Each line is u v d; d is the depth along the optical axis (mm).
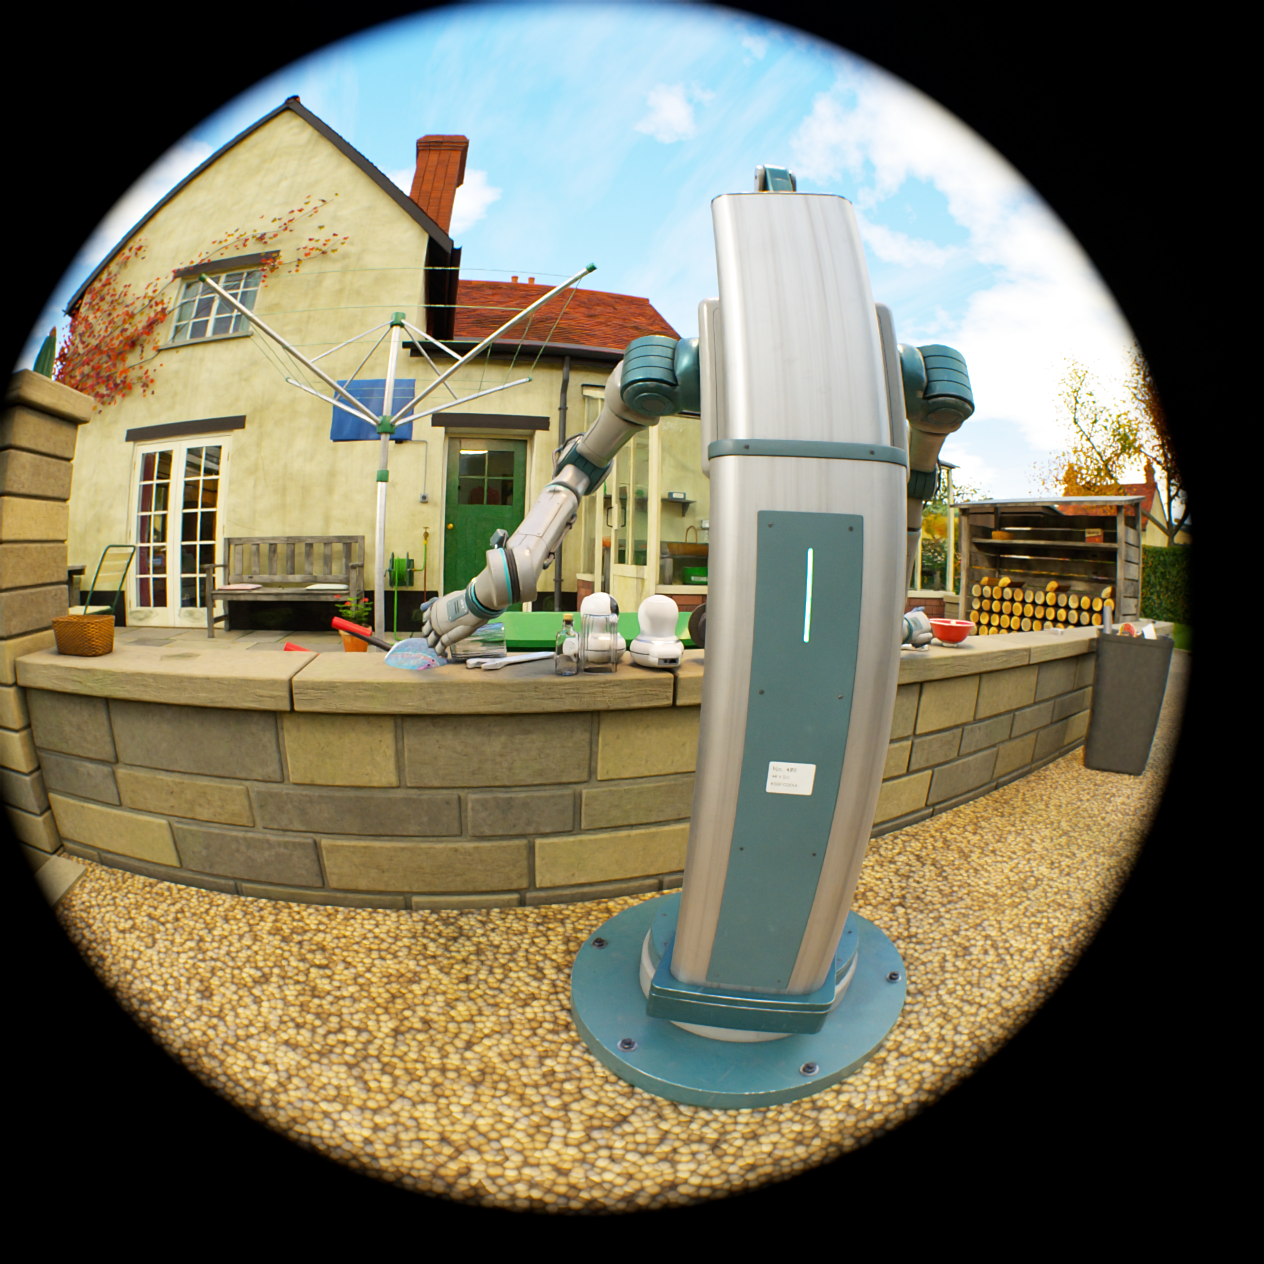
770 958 517
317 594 4544
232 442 4696
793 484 490
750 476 505
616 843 1015
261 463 4803
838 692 485
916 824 1203
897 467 457
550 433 5470
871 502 464
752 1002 512
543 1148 386
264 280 4491
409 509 5216
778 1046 513
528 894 986
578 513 5606
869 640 473
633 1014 615
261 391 4718
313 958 708
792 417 498
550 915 941
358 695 857
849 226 450
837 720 486
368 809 903
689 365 694
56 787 716
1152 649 1054
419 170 6694
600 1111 457
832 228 455
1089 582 2624
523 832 969
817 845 496
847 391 475
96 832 748
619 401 784
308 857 876
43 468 741
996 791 1299
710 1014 531
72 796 736
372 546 5161
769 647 507
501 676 929
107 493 4318
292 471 4895
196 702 785
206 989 536
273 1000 573
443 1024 613
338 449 4991
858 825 485
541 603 5595
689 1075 482
